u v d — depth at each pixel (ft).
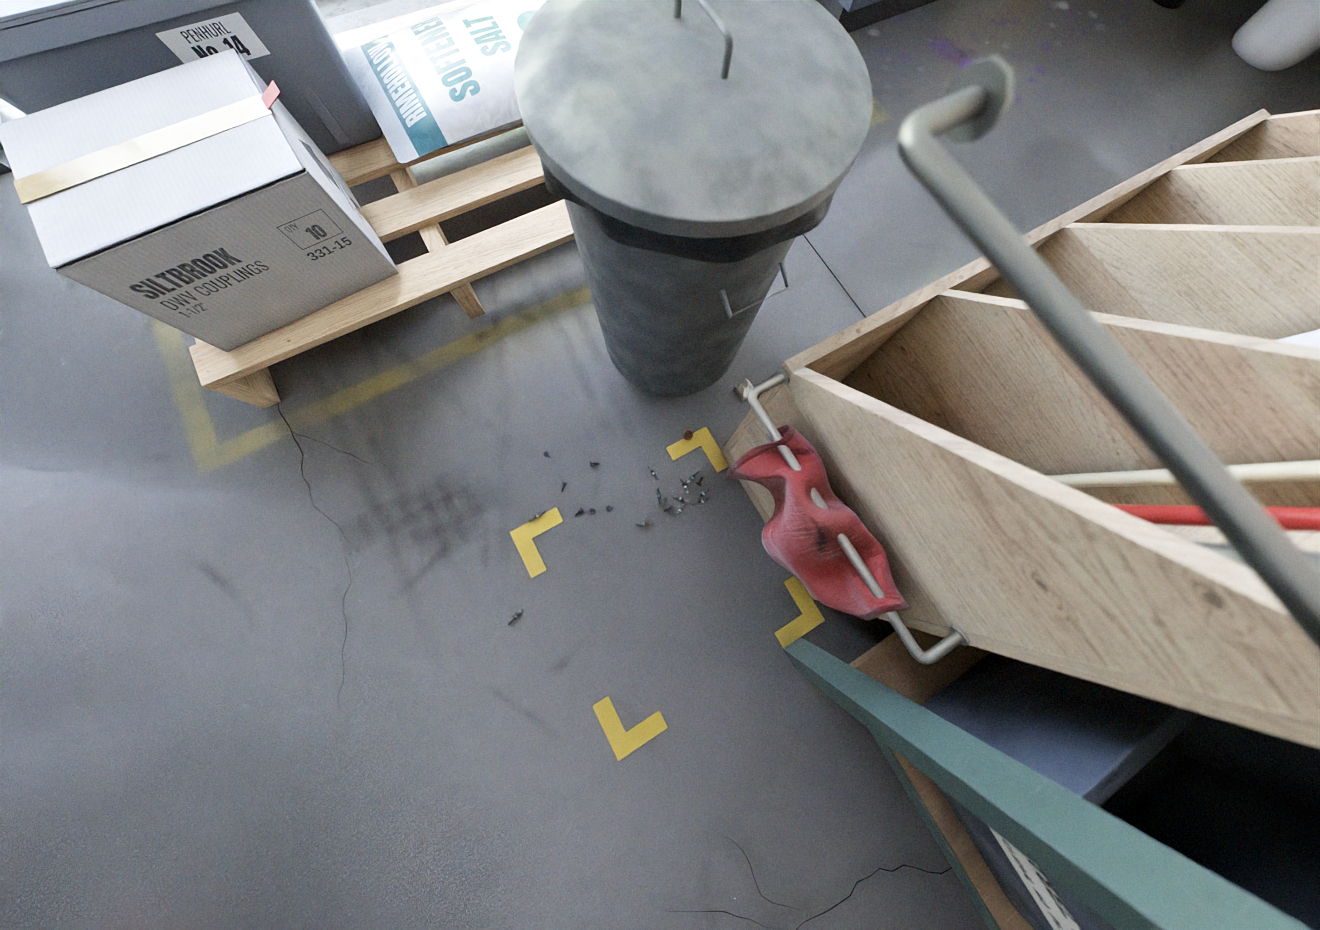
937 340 1.816
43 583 2.522
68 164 1.914
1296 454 1.044
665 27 1.391
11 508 2.619
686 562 2.789
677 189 1.285
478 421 2.953
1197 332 1.117
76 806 2.256
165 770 2.321
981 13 4.467
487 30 2.873
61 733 2.336
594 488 2.880
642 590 2.726
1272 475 1.055
